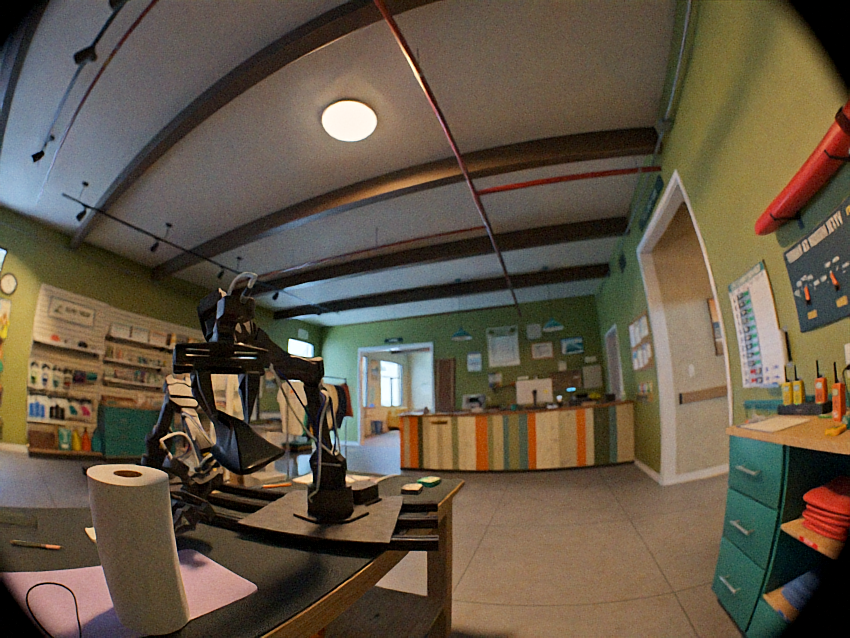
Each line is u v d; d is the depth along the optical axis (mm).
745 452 776
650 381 3183
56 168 1853
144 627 199
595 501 2626
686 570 1052
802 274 743
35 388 2398
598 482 3227
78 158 1875
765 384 1040
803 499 435
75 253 3172
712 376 2606
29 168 1652
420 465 4864
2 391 1770
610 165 2615
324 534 637
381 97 2030
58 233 2871
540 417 4379
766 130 764
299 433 3790
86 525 406
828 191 489
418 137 2451
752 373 1200
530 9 1293
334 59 1676
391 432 11141
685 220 3049
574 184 2975
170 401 738
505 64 1721
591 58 1555
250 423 4059
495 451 4502
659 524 1745
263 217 3465
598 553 1609
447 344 7542
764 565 447
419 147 2570
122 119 1691
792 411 707
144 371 4206
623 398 4047
